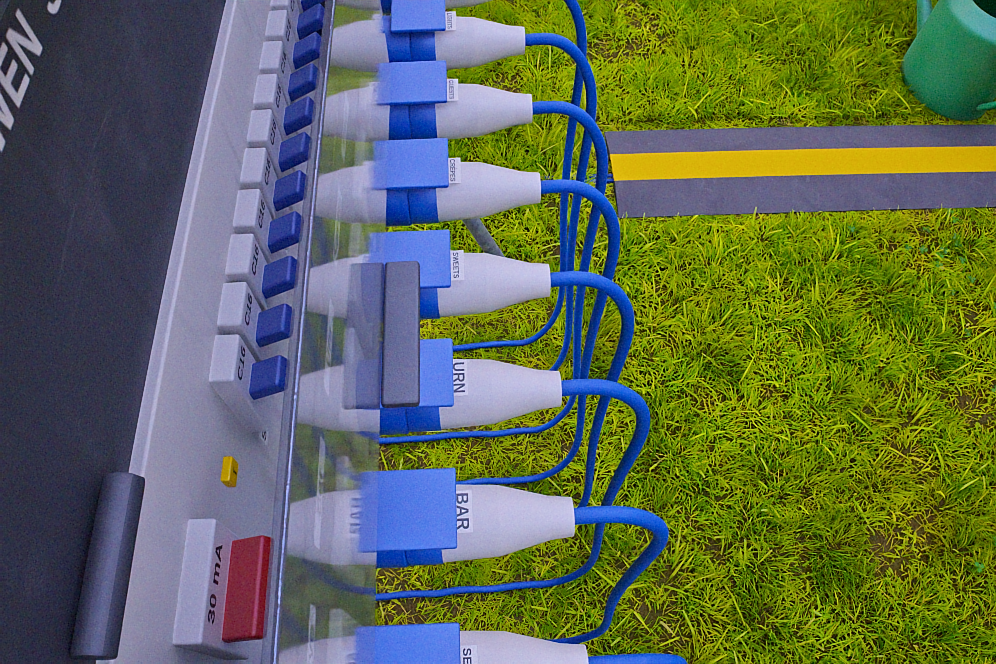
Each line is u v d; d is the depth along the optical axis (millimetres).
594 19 1852
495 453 1310
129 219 189
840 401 1342
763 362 1382
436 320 1444
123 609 154
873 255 1493
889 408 1346
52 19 154
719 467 1298
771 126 1697
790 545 1230
